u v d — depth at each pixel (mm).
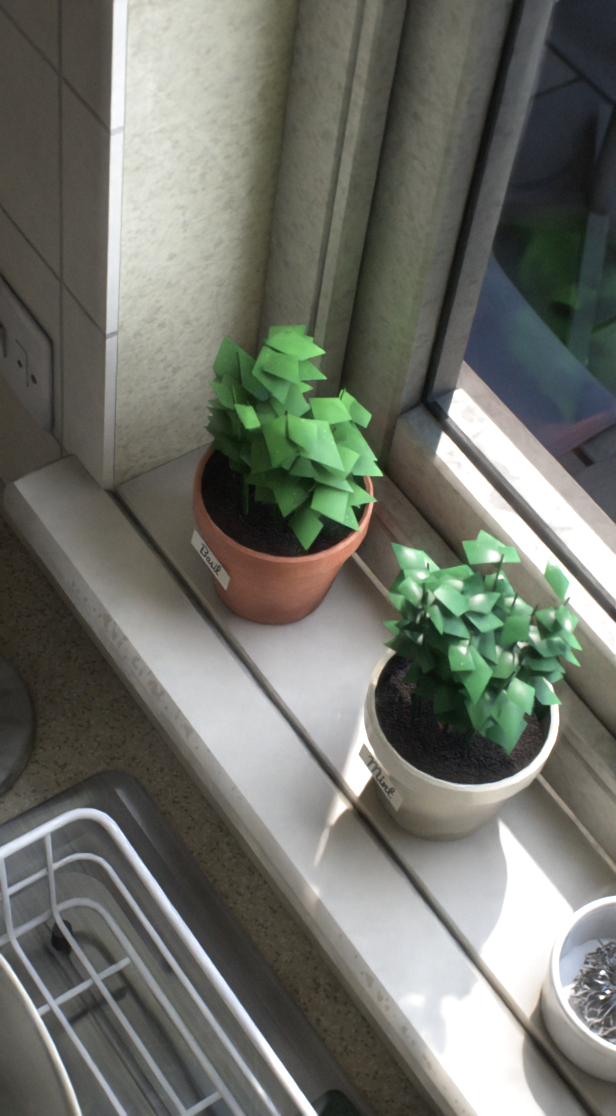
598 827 1048
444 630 919
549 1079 976
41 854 1184
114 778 1219
